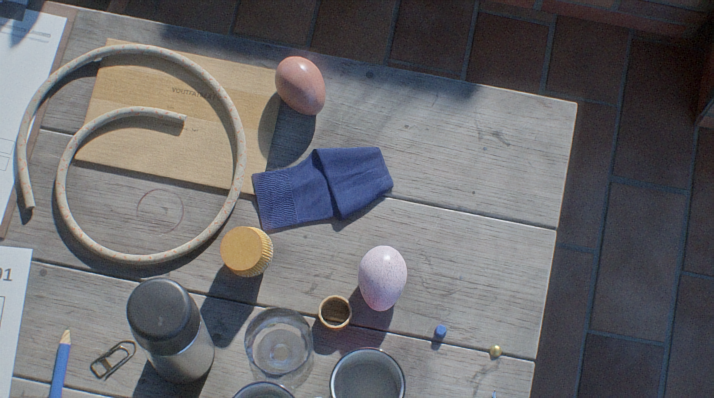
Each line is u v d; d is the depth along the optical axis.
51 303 1.709
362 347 1.619
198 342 1.527
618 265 2.509
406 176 1.764
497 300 1.720
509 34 2.635
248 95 1.786
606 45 2.633
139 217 1.742
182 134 1.769
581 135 2.580
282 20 2.635
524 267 1.733
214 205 1.749
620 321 2.480
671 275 2.505
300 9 2.642
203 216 1.744
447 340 1.705
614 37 2.638
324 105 1.789
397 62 2.619
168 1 2.643
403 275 1.680
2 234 1.730
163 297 1.444
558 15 2.649
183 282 1.720
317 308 1.713
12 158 1.758
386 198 1.756
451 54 2.622
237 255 1.677
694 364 2.461
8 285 1.713
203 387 1.683
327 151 1.758
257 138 1.769
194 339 1.505
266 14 2.638
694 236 2.528
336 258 1.732
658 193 2.549
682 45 2.639
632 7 2.554
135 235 1.736
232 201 1.736
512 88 2.604
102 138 1.766
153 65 1.795
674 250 2.519
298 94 1.739
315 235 1.740
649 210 2.540
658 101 2.601
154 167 1.756
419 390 1.686
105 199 1.748
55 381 1.675
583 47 2.631
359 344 1.701
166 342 1.443
